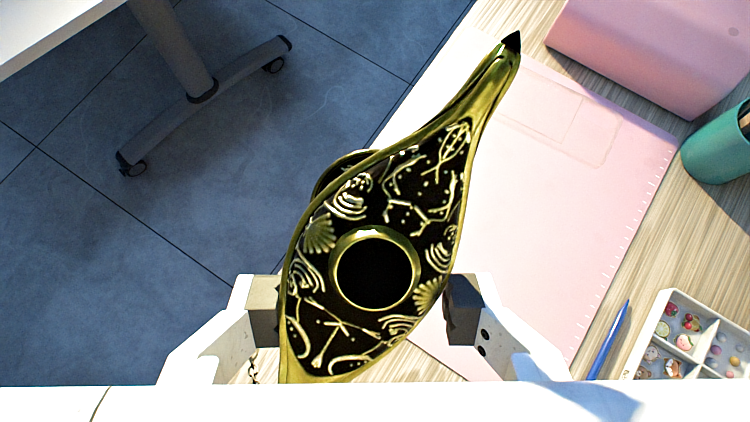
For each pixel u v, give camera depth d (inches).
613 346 18.36
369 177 5.03
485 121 4.73
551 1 23.57
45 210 50.57
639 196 20.29
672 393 4.06
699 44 18.99
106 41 57.43
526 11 23.35
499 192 20.24
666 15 19.10
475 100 4.50
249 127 54.07
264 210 50.96
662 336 18.29
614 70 21.42
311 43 57.81
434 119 4.82
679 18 18.98
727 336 18.43
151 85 55.60
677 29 19.11
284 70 56.54
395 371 17.94
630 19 19.59
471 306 5.38
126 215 50.54
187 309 47.54
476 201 20.10
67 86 55.38
